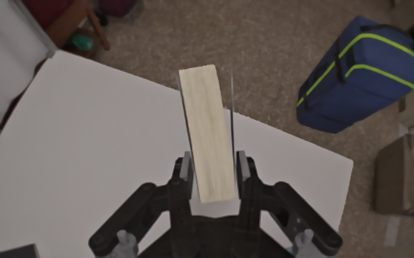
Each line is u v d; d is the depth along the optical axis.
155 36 1.497
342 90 0.882
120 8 1.330
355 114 1.015
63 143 0.527
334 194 0.519
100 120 0.551
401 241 1.121
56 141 0.527
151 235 0.473
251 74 1.430
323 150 0.554
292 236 0.126
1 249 0.426
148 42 1.478
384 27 0.689
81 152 0.522
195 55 1.457
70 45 1.260
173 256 0.098
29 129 0.532
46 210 0.471
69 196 0.486
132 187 0.504
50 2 0.897
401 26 1.561
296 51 1.517
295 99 1.391
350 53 0.778
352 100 0.910
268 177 0.527
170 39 1.492
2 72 0.475
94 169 0.511
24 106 0.553
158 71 1.406
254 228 0.107
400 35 0.726
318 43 1.559
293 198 0.131
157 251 0.101
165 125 0.555
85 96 0.570
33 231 0.451
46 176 0.497
